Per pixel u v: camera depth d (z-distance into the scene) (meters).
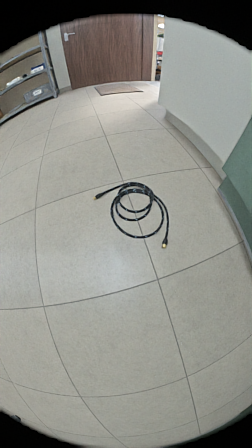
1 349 0.226
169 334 0.283
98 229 0.389
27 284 0.329
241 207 0.351
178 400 0.182
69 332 0.285
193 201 0.420
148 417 0.152
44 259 0.358
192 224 0.391
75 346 0.270
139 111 0.690
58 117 0.728
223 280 0.327
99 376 0.234
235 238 0.372
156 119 0.640
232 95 0.179
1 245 0.373
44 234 0.386
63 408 0.154
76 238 0.380
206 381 0.204
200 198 0.425
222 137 0.314
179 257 0.357
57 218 0.405
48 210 0.417
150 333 0.286
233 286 0.317
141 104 0.755
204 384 0.200
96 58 0.783
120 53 0.760
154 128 0.592
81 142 0.553
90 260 0.357
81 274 0.344
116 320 0.301
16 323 0.279
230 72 0.118
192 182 0.450
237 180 0.280
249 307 0.286
